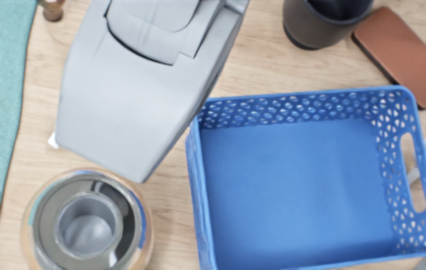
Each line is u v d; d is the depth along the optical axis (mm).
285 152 830
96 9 375
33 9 822
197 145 698
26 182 767
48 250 605
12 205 757
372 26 896
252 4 887
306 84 869
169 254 775
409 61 892
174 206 792
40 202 614
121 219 624
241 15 402
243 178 810
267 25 883
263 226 798
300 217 810
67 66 374
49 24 826
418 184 860
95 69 372
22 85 792
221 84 847
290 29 836
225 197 800
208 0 371
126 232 622
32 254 613
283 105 769
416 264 829
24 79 800
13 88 789
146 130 374
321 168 833
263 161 821
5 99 784
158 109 371
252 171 815
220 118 783
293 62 875
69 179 625
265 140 830
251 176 813
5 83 789
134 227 625
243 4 398
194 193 776
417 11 934
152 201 788
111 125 376
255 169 817
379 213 831
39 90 800
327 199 823
